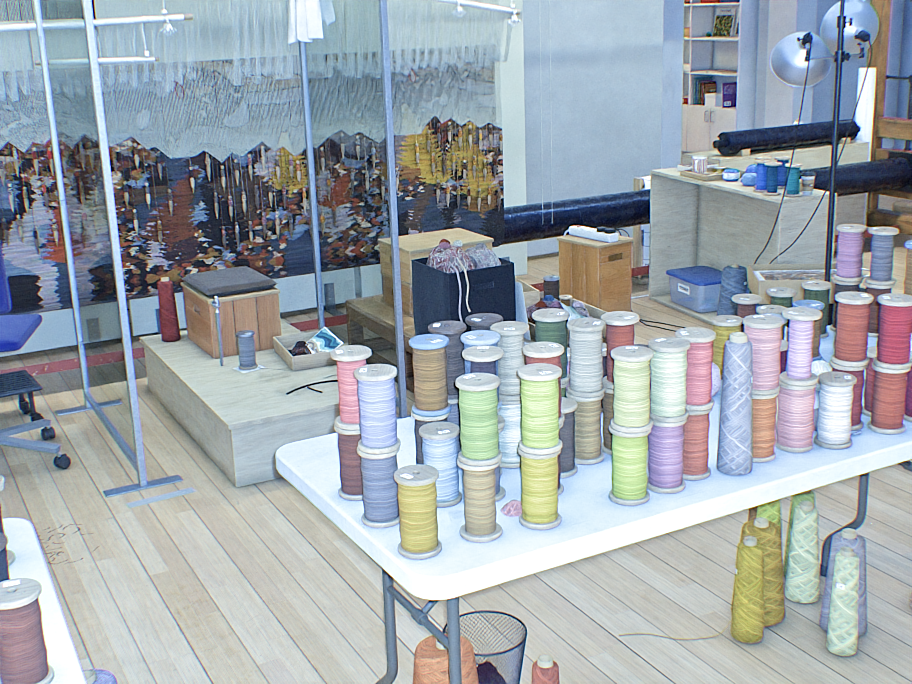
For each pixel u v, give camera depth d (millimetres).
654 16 7777
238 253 5553
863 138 7704
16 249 5080
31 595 1672
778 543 3172
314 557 3710
